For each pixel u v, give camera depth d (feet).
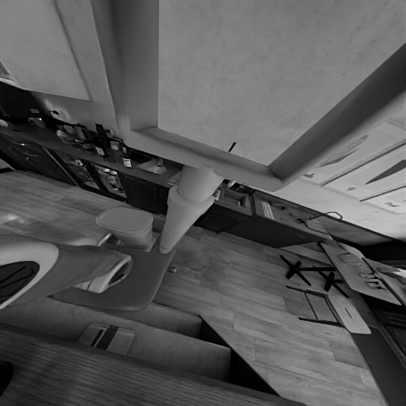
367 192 3.925
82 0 2.283
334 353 3.724
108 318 1.871
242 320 3.689
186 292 3.824
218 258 5.078
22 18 2.190
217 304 3.819
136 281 1.230
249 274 4.929
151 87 0.208
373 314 5.178
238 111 3.067
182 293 3.773
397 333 4.573
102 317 1.861
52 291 0.456
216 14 2.058
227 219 4.509
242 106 2.967
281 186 0.257
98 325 1.739
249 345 3.307
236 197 5.151
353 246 6.680
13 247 0.253
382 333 4.641
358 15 1.782
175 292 3.740
